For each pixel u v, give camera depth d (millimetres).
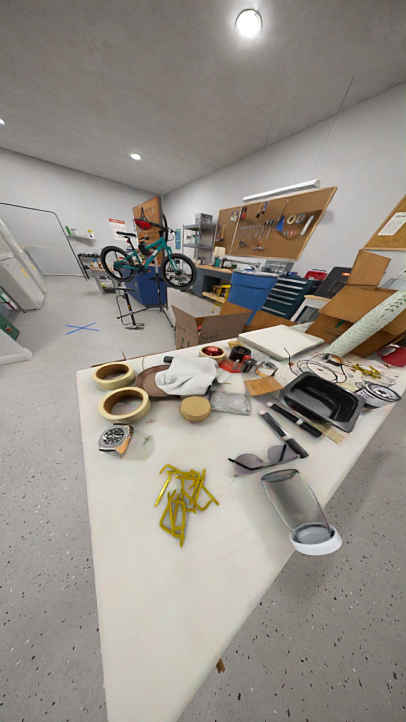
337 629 478
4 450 789
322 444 327
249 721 371
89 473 248
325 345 764
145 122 2018
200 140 2221
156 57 1329
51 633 433
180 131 2099
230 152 2397
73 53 1368
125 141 2420
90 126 2194
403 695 410
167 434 313
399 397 382
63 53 1376
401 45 1102
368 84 1348
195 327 884
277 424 339
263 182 2387
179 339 1189
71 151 2853
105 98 1752
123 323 2256
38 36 1280
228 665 420
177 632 150
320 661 436
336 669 429
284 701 392
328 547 172
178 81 1494
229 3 1006
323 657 441
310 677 418
